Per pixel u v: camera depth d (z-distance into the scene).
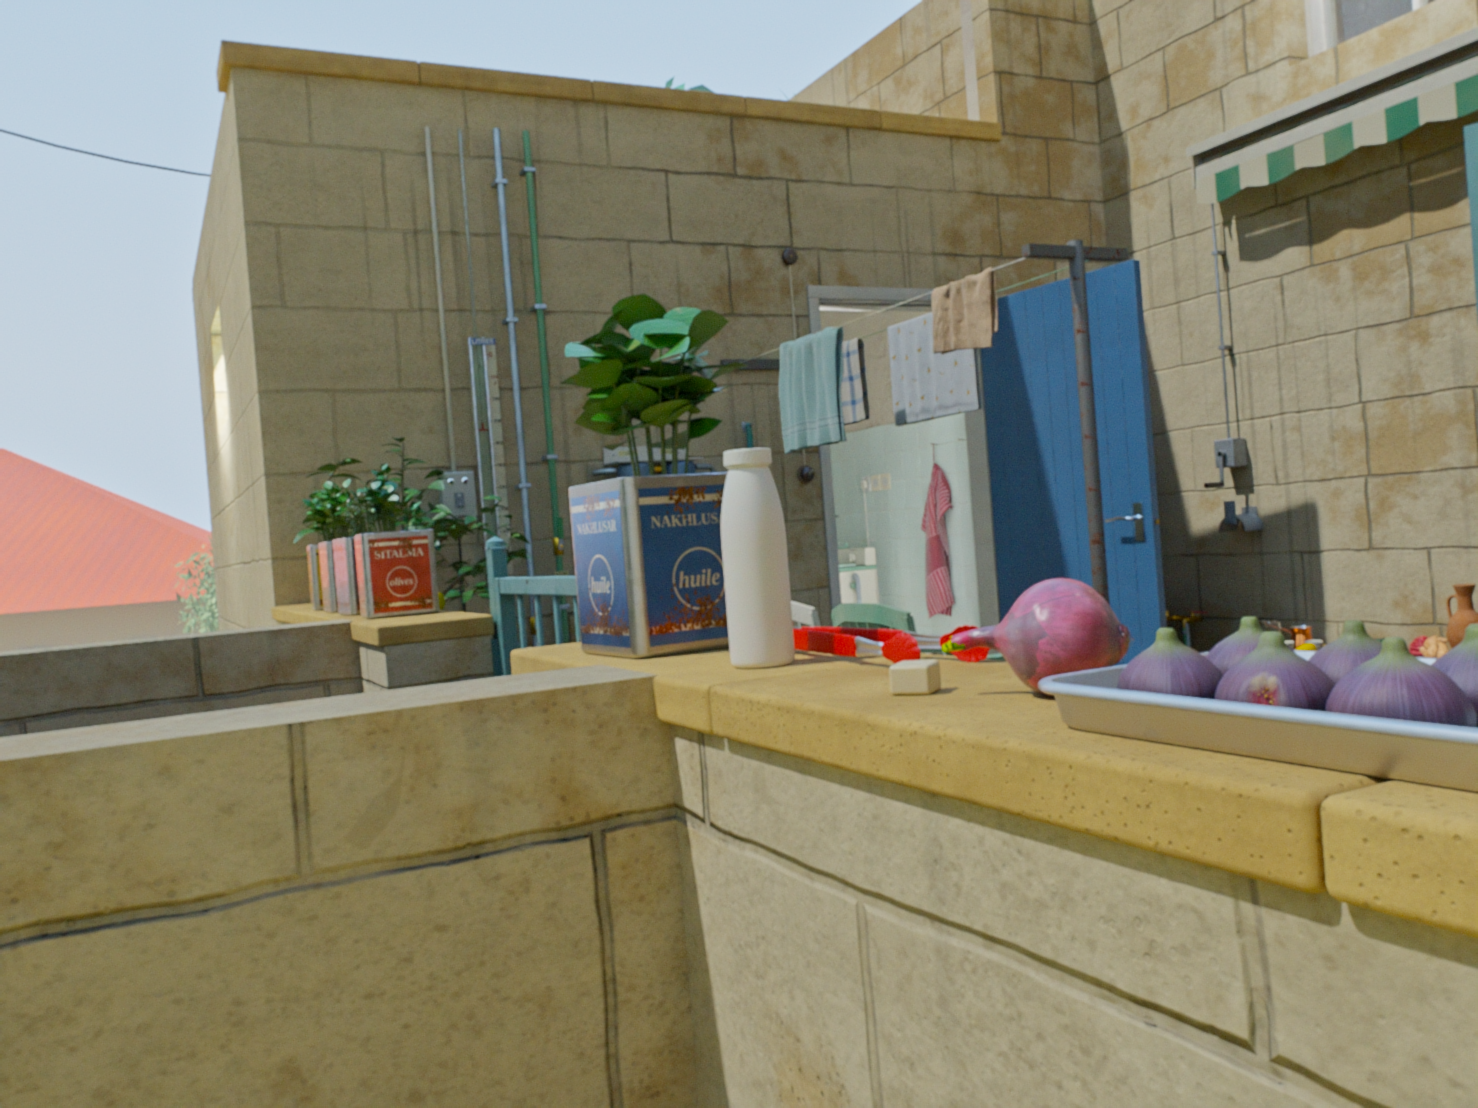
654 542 1.192
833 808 0.798
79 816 0.842
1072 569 5.015
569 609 4.495
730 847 0.947
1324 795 0.461
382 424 4.210
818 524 4.981
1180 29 5.243
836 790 0.793
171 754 0.868
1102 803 0.554
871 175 5.142
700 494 1.220
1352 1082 0.461
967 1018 0.681
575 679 1.054
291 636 2.459
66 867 0.837
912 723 0.692
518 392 4.365
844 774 0.782
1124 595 4.803
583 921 1.002
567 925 0.996
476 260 4.373
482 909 0.965
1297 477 4.879
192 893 0.872
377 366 4.207
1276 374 4.933
